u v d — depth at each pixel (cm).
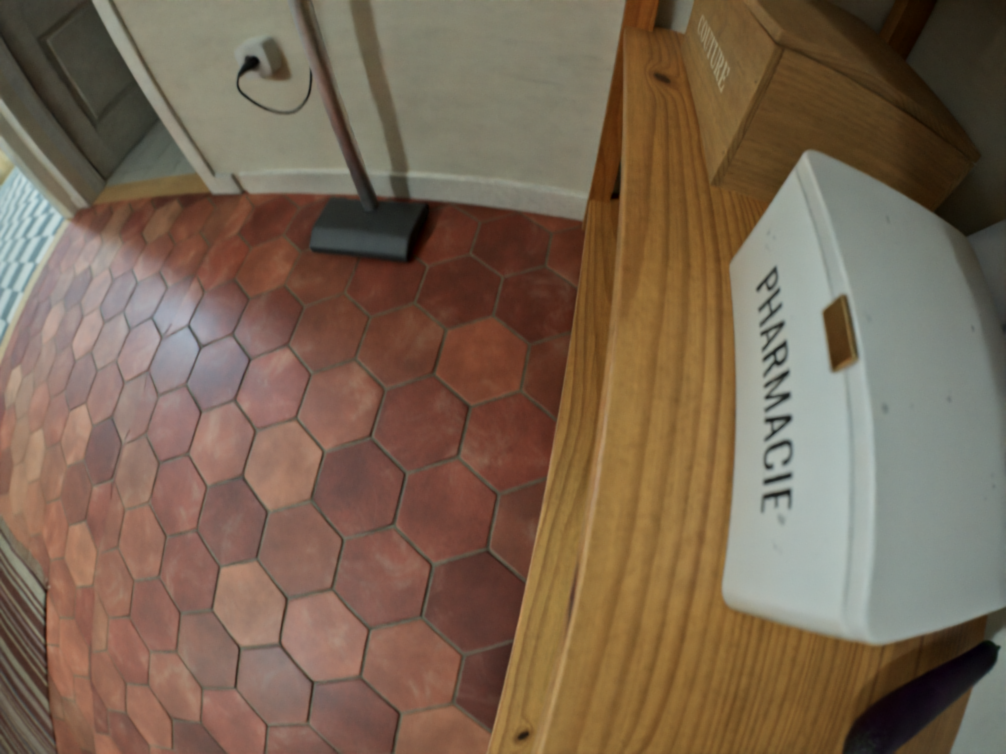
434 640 58.1
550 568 53.7
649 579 19.3
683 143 32.0
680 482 21.2
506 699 46.4
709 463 21.5
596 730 16.2
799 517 13.8
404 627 58.9
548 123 67.6
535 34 50.9
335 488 67.6
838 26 19.3
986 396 10.9
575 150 72.3
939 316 12.5
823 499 12.5
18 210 121.9
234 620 57.6
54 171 82.0
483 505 66.7
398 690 54.5
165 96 62.9
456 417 72.4
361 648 57.2
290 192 95.0
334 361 76.7
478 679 55.6
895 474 10.0
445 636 58.7
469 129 72.2
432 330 78.8
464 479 68.3
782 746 14.4
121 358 78.2
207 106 67.9
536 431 71.3
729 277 26.3
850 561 10.0
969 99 18.8
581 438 60.6
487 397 73.7
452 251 86.0
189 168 105.3
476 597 61.0
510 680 47.5
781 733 14.8
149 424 72.0
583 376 64.3
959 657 12.2
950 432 10.4
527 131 70.3
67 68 64.2
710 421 22.5
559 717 16.6
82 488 65.0
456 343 77.8
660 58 39.1
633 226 27.9
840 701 15.0
